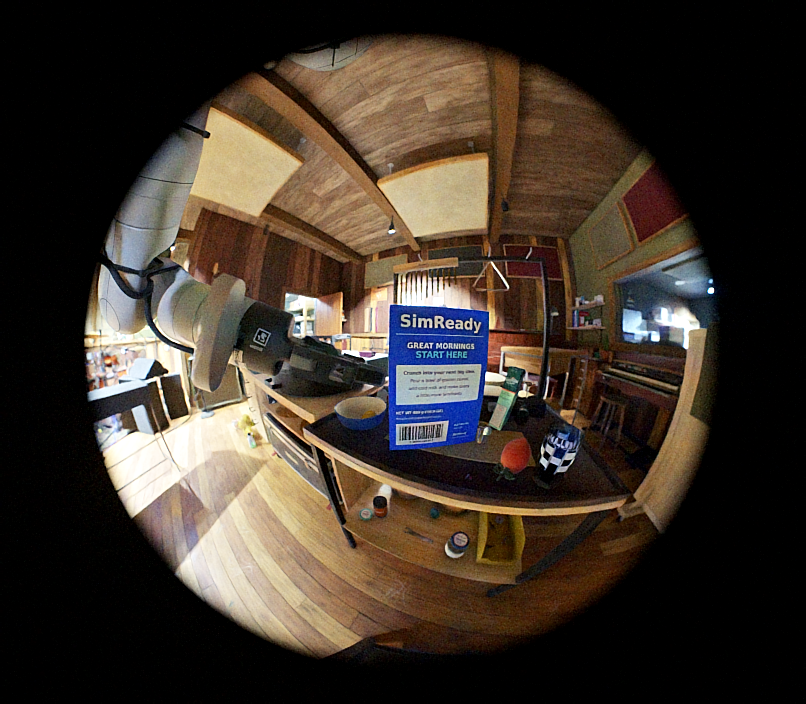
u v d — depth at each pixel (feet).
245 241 5.409
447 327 0.943
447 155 3.220
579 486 0.397
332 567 0.953
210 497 1.087
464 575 0.622
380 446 1.053
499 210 5.149
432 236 9.314
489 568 0.630
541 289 7.225
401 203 4.856
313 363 0.369
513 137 1.573
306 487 2.442
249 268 6.140
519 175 3.227
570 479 0.473
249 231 5.404
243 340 0.330
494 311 8.709
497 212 5.323
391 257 11.095
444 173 3.216
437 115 1.658
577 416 4.479
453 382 0.987
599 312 4.372
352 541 1.361
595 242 3.468
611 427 2.794
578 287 5.877
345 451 0.906
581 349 6.014
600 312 4.298
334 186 4.668
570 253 5.861
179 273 0.189
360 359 0.793
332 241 9.070
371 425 1.163
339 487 1.839
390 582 0.850
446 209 5.037
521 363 3.659
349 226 8.016
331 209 6.218
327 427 1.233
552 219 4.863
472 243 8.690
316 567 0.882
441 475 0.768
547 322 1.539
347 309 13.556
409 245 10.561
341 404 1.390
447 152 3.082
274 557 0.776
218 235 3.856
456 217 5.469
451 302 9.803
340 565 1.017
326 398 2.017
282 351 0.393
